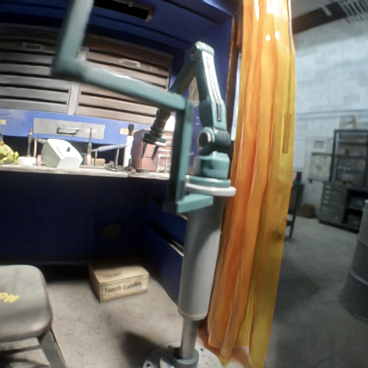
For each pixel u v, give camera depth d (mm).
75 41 259
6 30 834
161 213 1649
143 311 1257
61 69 251
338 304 1397
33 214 1465
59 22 982
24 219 1429
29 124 1021
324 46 4602
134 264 1561
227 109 1034
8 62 918
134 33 1229
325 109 4758
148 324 1141
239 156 3084
